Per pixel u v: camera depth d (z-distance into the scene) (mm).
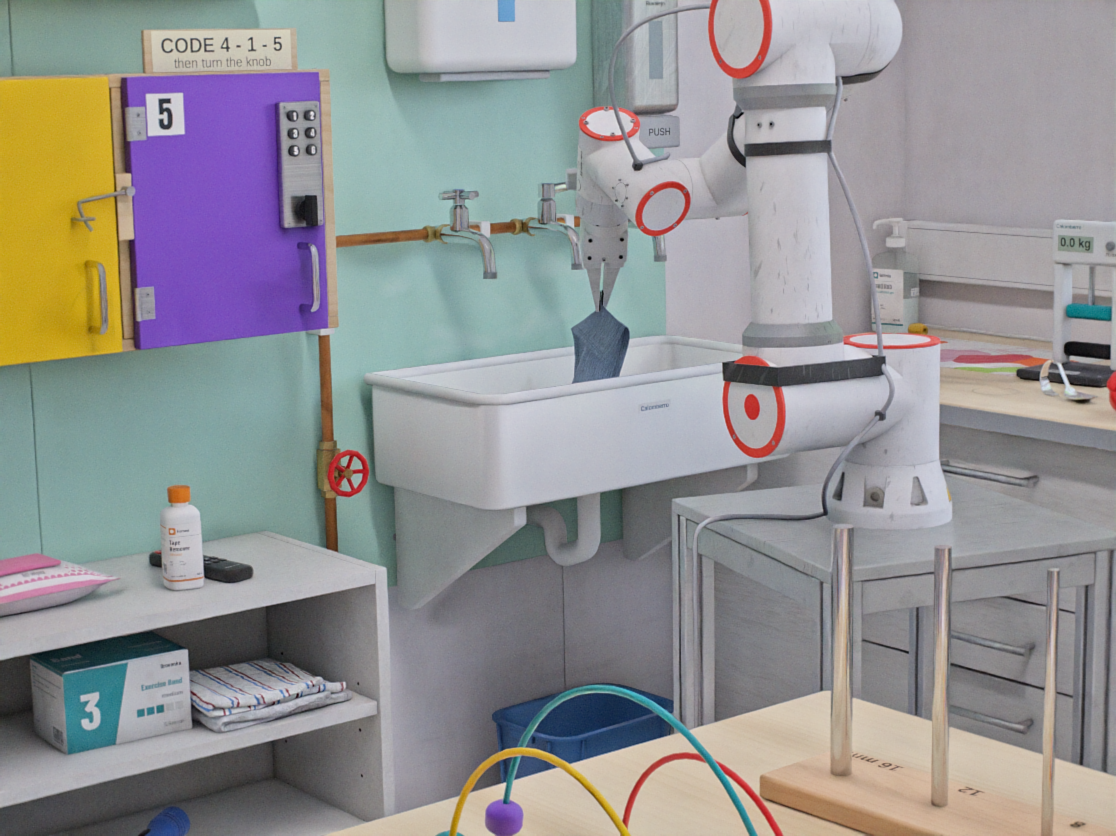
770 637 3328
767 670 3343
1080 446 2813
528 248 3188
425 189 3055
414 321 3071
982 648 2993
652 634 3489
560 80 3187
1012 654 2950
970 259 3593
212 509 2896
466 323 3131
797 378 2326
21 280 2475
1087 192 3436
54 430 2731
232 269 2654
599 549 3392
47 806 2768
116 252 2549
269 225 2680
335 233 2967
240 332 2672
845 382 2364
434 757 3231
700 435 3020
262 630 2947
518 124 3147
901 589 2275
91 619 2494
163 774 2874
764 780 1505
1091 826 1392
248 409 2913
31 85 2453
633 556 3363
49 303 2502
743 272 3519
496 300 3162
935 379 2432
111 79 2537
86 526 2777
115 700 2577
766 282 2345
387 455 2979
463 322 3128
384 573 2721
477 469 2812
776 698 3334
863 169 3672
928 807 1434
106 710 2572
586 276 3266
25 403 2701
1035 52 3482
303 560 2770
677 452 2996
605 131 2706
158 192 2575
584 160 2732
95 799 2812
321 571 2709
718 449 3046
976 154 3607
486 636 3267
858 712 1702
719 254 3480
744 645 3378
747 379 2365
